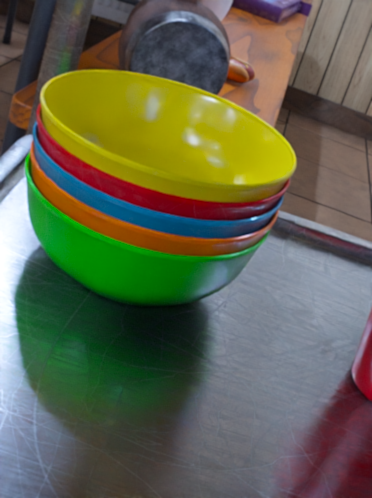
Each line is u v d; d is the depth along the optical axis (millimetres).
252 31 1395
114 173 289
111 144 385
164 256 303
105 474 255
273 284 409
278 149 362
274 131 369
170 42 746
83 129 374
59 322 323
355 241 473
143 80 387
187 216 297
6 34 2350
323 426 314
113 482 253
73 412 278
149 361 319
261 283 406
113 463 261
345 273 447
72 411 278
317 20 2463
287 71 1185
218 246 310
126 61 768
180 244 302
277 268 426
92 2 439
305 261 445
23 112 734
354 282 440
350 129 2615
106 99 381
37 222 326
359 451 306
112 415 283
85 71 364
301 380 339
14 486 237
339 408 329
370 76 2515
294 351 358
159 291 319
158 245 302
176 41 747
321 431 311
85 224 304
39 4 824
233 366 333
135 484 255
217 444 286
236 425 299
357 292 431
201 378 319
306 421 314
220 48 756
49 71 455
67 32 441
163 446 276
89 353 311
